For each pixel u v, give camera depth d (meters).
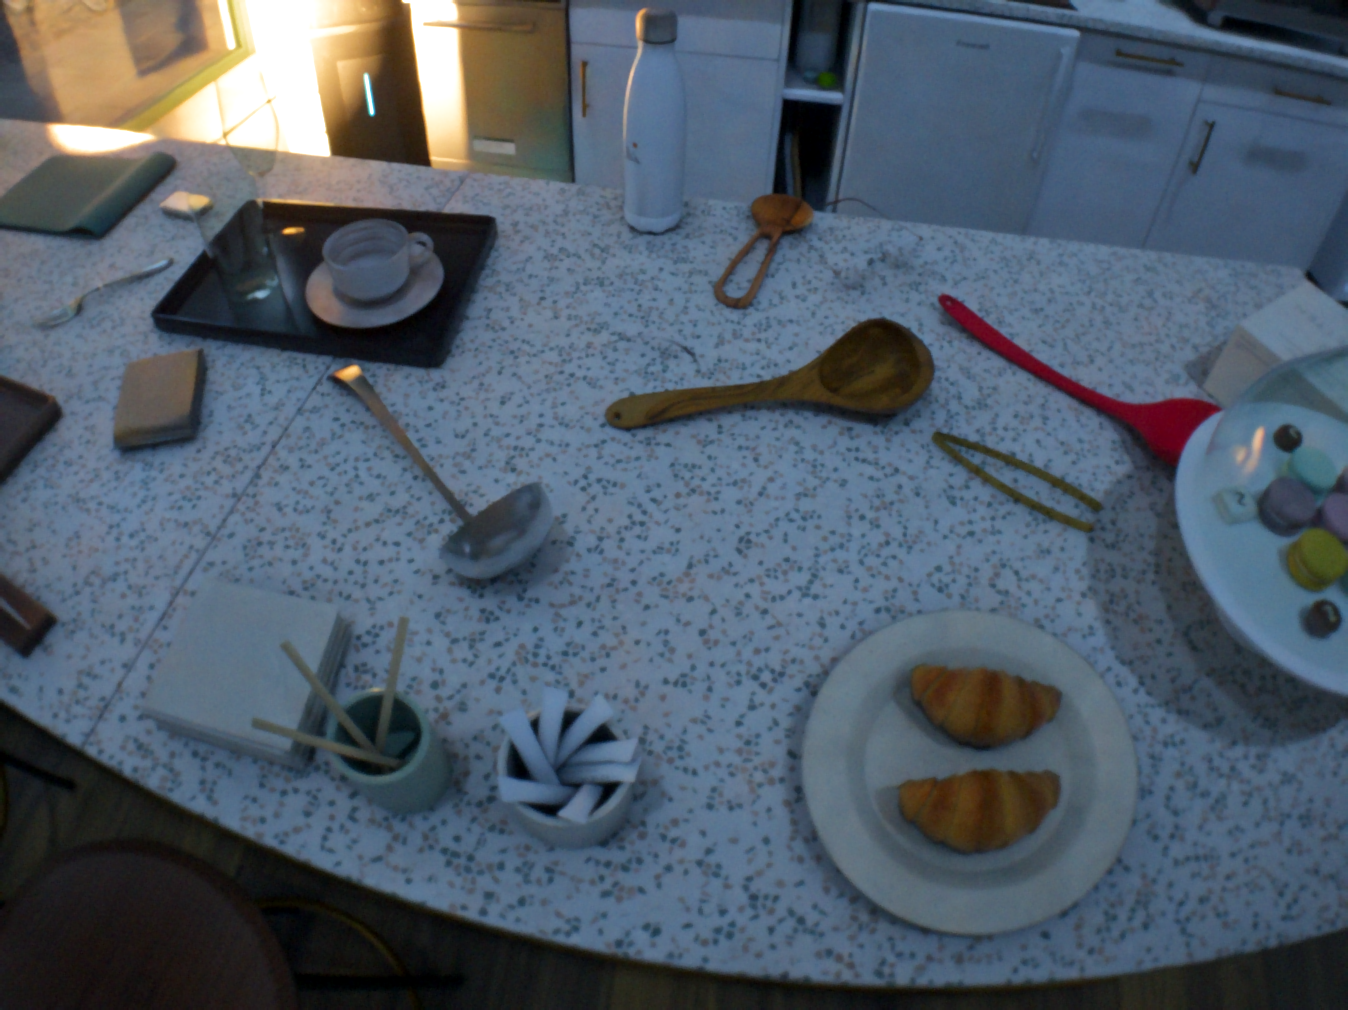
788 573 0.536
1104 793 0.352
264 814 0.363
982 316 0.783
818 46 2.059
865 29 1.848
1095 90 1.818
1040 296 0.809
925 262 0.866
